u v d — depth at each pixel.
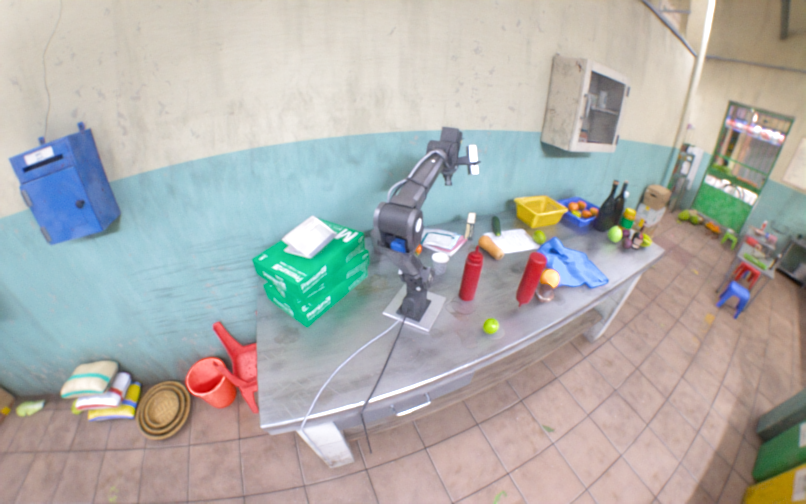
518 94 1.102
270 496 0.828
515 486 0.873
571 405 1.183
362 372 0.642
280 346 0.696
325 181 1.015
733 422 0.771
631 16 1.037
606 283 0.901
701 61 1.476
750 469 0.533
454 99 1.018
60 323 0.771
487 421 1.175
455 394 1.093
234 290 1.103
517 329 0.750
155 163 0.723
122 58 0.507
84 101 0.504
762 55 1.586
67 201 0.516
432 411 1.029
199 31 0.579
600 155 1.563
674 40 1.265
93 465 0.678
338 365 0.657
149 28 0.502
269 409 0.535
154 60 0.561
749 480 0.497
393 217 0.503
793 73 1.297
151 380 1.167
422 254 1.086
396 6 0.750
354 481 0.934
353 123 0.936
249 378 1.115
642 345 1.438
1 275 0.535
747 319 1.384
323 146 0.942
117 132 0.610
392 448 1.077
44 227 0.499
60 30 0.357
